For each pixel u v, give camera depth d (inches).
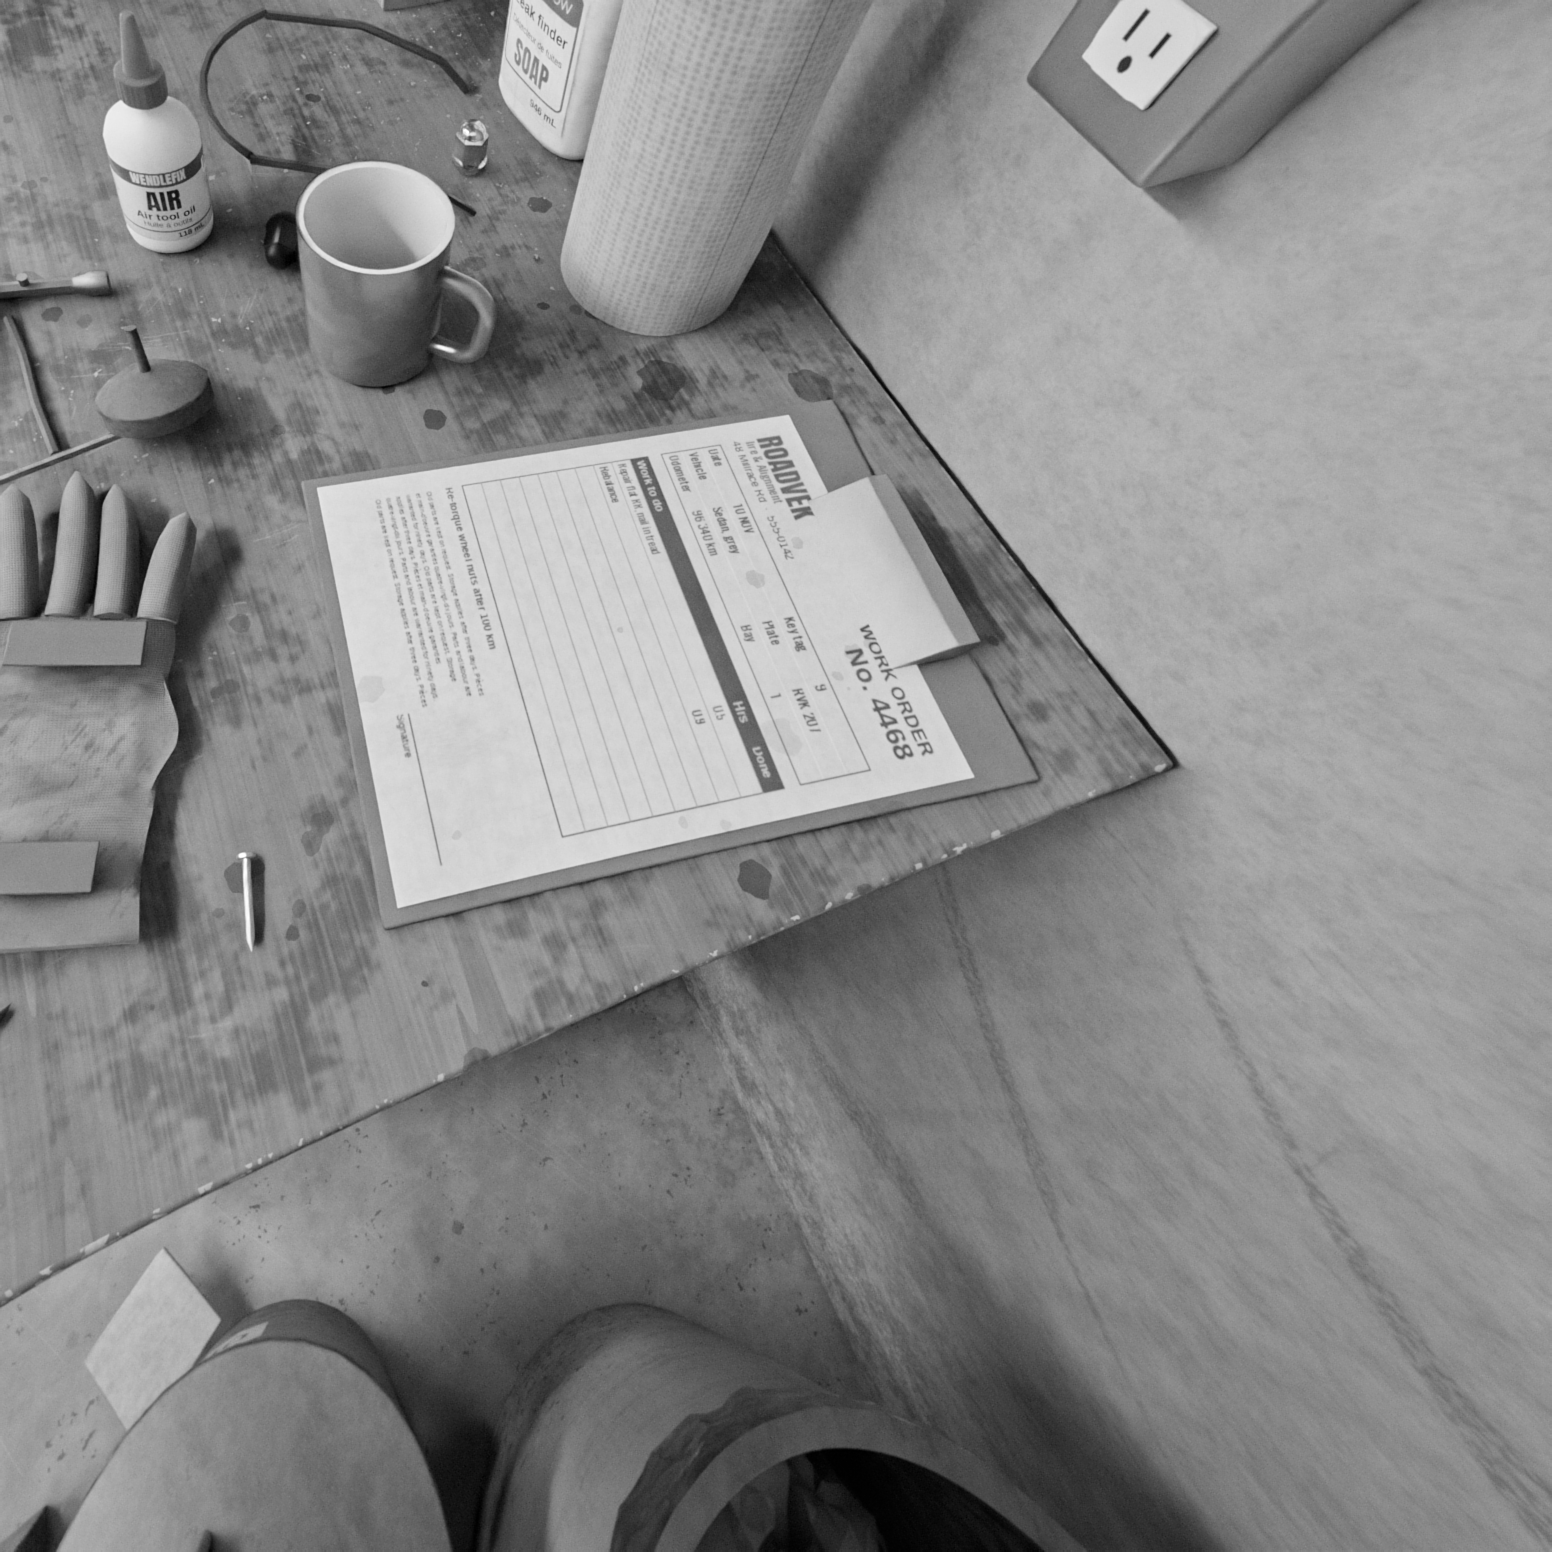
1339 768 17.54
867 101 22.66
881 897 30.85
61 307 23.25
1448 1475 21.79
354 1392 28.78
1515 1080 17.61
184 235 23.83
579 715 18.89
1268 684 18.02
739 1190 44.88
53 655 17.98
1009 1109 28.18
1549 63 13.75
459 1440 40.44
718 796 18.31
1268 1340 23.61
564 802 18.02
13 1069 15.50
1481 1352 20.13
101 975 16.21
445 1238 43.16
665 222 21.32
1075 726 19.78
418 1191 43.88
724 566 20.84
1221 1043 21.39
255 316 23.59
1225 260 16.69
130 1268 42.02
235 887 17.02
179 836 17.38
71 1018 15.88
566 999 16.54
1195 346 17.44
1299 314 16.01
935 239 21.88
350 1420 28.47
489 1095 45.87
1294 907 19.03
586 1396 33.35
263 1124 15.36
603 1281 42.93
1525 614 15.12
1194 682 19.19
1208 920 20.59
